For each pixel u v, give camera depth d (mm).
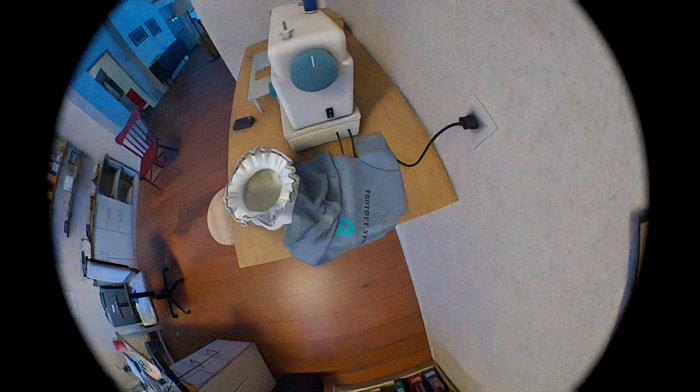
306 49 176
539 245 165
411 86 435
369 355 851
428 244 668
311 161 413
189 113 1514
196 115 1481
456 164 377
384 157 411
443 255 554
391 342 877
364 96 479
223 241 648
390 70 503
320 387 692
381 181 401
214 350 616
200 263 1026
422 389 538
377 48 505
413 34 298
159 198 1193
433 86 344
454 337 504
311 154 426
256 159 287
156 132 1513
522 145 175
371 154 413
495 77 171
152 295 543
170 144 1392
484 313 323
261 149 279
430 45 273
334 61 187
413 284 988
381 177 404
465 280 426
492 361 233
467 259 407
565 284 91
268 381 666
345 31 634
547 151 129
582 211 76
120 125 830
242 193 292
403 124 448
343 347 876
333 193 390
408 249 958
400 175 404
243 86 526
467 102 258
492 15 94
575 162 81
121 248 727
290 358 838
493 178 266
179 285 953
